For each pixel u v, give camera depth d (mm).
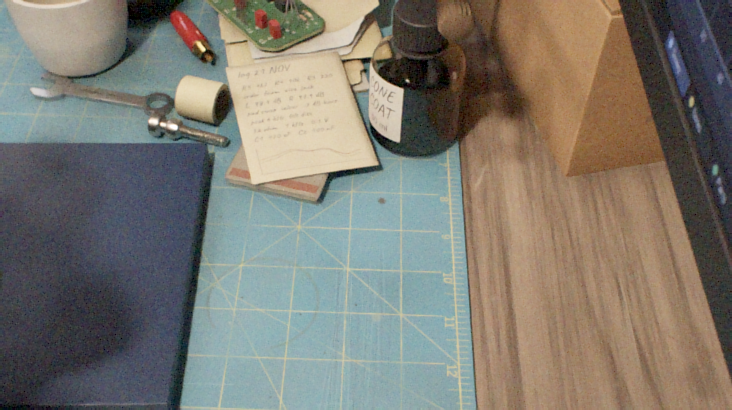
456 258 409
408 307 389
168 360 353
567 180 450
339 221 423
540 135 473
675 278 407
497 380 368
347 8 514
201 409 352
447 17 365
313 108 465
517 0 474
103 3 459
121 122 468
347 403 356
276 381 362
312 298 391
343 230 419
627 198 442
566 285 403
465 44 526
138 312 369
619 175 453
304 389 360
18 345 357
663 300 398
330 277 400
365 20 513
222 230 418
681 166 274
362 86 489
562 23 423
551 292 400
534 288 402
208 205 428
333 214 426
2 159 430
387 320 384
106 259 388
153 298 374
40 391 342
